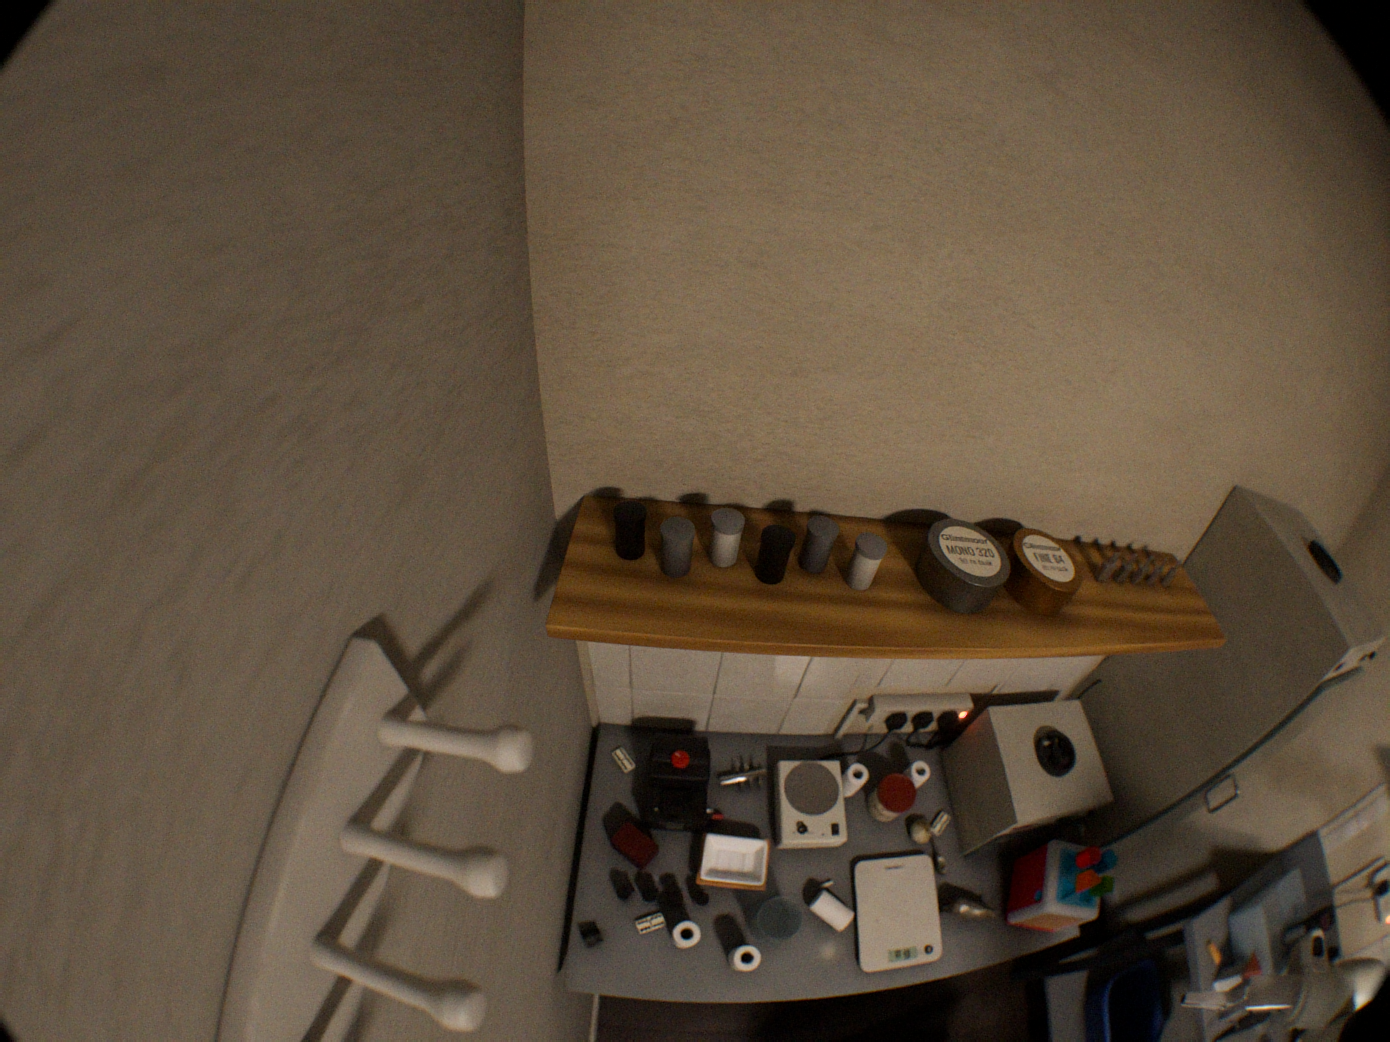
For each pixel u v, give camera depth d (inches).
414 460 10.72
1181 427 17.54
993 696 35.37
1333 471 15.51
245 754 5.29
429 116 7.71
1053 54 8.33
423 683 11.68
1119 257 13.06
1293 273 9.21
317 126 4.78
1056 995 33.93
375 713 8.25
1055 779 27.26
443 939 11.21
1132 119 8.84
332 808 6.52
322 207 5.72
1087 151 10.58
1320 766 18.03
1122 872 46.52
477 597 15.34
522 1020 17.48
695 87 11.87
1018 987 41.34
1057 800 26.04
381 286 8.12
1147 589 20.86
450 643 13.37
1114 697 29.90
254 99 3.30
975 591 18.36
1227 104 5.83
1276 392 14.05
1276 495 18.66
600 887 29.82
